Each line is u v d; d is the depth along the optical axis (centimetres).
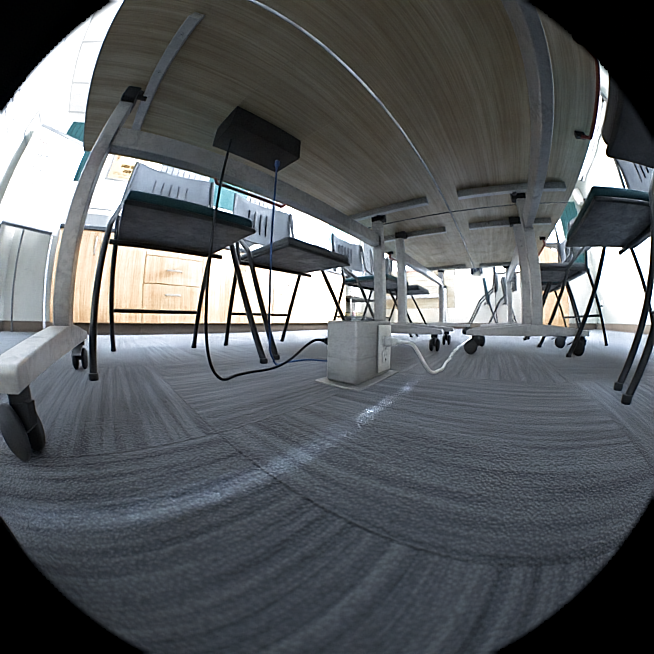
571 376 33.6
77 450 12.2
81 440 14.2
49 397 19.2
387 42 22.6
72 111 70.9
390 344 54.3
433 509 12.0
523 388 34.7
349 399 39.9
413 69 29.2
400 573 6.9
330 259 105.1
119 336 134.1
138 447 17.6
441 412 30.9
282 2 12.4
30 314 93.7
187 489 13.7
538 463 12.7
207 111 42.5
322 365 71.9
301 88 39.1
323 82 37.1
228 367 64.3
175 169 201.8
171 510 10.7
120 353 69.6
